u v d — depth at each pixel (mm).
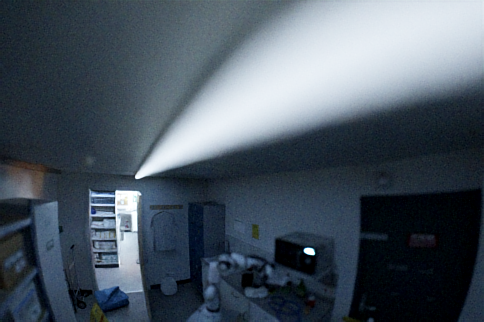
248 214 2545
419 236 847
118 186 2745
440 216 741
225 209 3095
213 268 1372
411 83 190
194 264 3039
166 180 3298
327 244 1346
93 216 3403
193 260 3088
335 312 1231
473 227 503
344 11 83
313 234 1633
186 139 342
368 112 310
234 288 1808
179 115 365
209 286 1382
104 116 337
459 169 645
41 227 930
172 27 139
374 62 92
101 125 390
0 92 141
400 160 1037
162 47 166
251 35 151
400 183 1023
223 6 116
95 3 90
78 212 2270
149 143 607
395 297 859
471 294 340
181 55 183
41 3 63
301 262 1312
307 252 1281
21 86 155
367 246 1187
